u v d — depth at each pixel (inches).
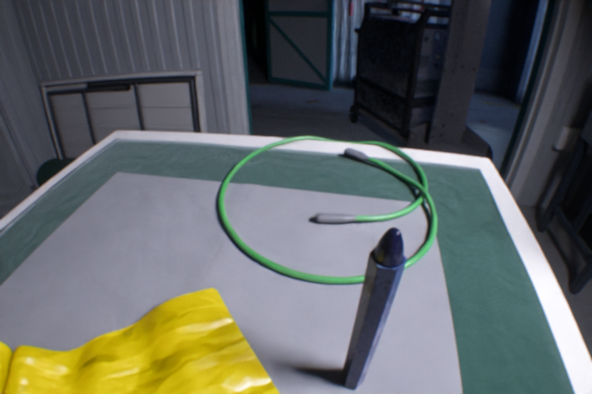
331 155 15.45
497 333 7.30
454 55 57.90
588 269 36.02
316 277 9.05
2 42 55.27
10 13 55.24
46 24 57.05
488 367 6.59
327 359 7.19
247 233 11.00
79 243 10.68
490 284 8.65
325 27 104.75
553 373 6.12
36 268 9.60
